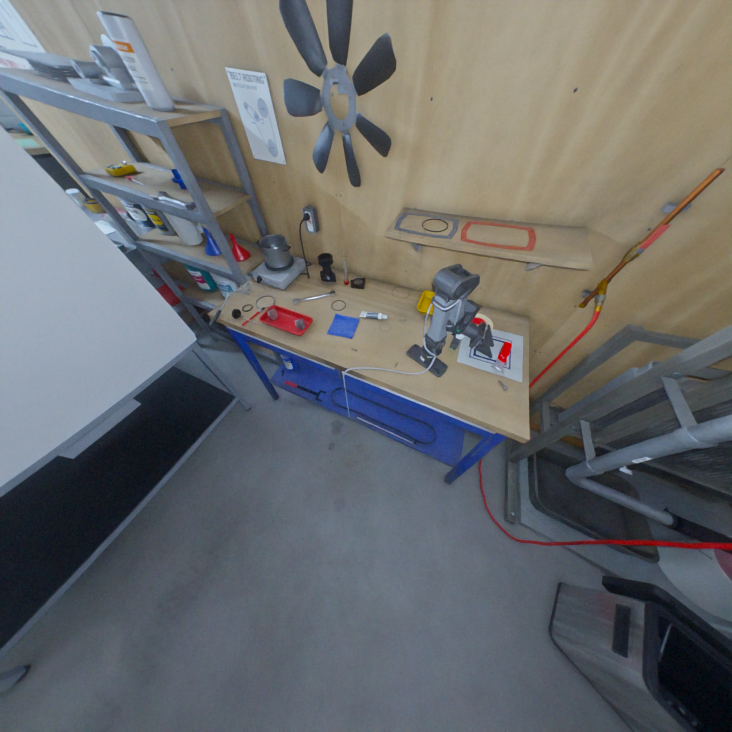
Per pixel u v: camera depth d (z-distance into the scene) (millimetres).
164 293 2226
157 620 1266
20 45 1450
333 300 1297
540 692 1128
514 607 1253
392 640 1189
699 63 663
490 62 747
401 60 811
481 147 857
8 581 1216
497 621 1226
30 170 773
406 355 1053
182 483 1606
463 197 966
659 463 1098
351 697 1110
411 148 933
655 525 1379
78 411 995
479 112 810
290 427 1808
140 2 1056
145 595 1319
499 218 966
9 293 795
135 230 1726
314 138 1055
